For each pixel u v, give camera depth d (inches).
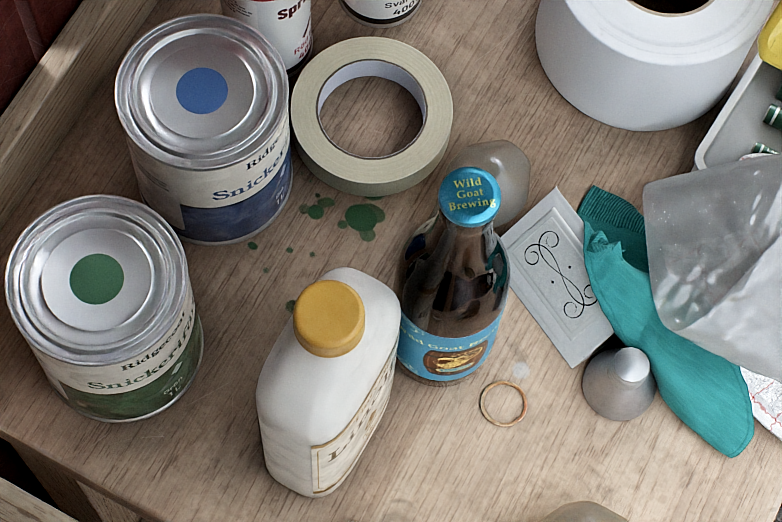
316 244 44.03
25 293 37.63
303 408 35.00
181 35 40.35
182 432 41.99
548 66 45.66
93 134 44.95
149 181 41.17
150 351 37.73
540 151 45.30
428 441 42.16
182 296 37.78
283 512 41.34
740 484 42.08
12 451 57.23
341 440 36.90
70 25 43.06
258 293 43.45
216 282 43.52
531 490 41.80
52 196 44.23
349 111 45.52
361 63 45.15
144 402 40.84
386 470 41.84
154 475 41.56
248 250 43.89
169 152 39.20
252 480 41.61
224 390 42.44
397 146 45.19
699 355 42.07
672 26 42.13
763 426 42.67
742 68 46.51
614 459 42.19
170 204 41.74
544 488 41.84
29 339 37.25
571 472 42.02
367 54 45.13
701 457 42.30
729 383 41.93
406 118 45.51
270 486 41.57
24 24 42.09
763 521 41.75
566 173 45.09
